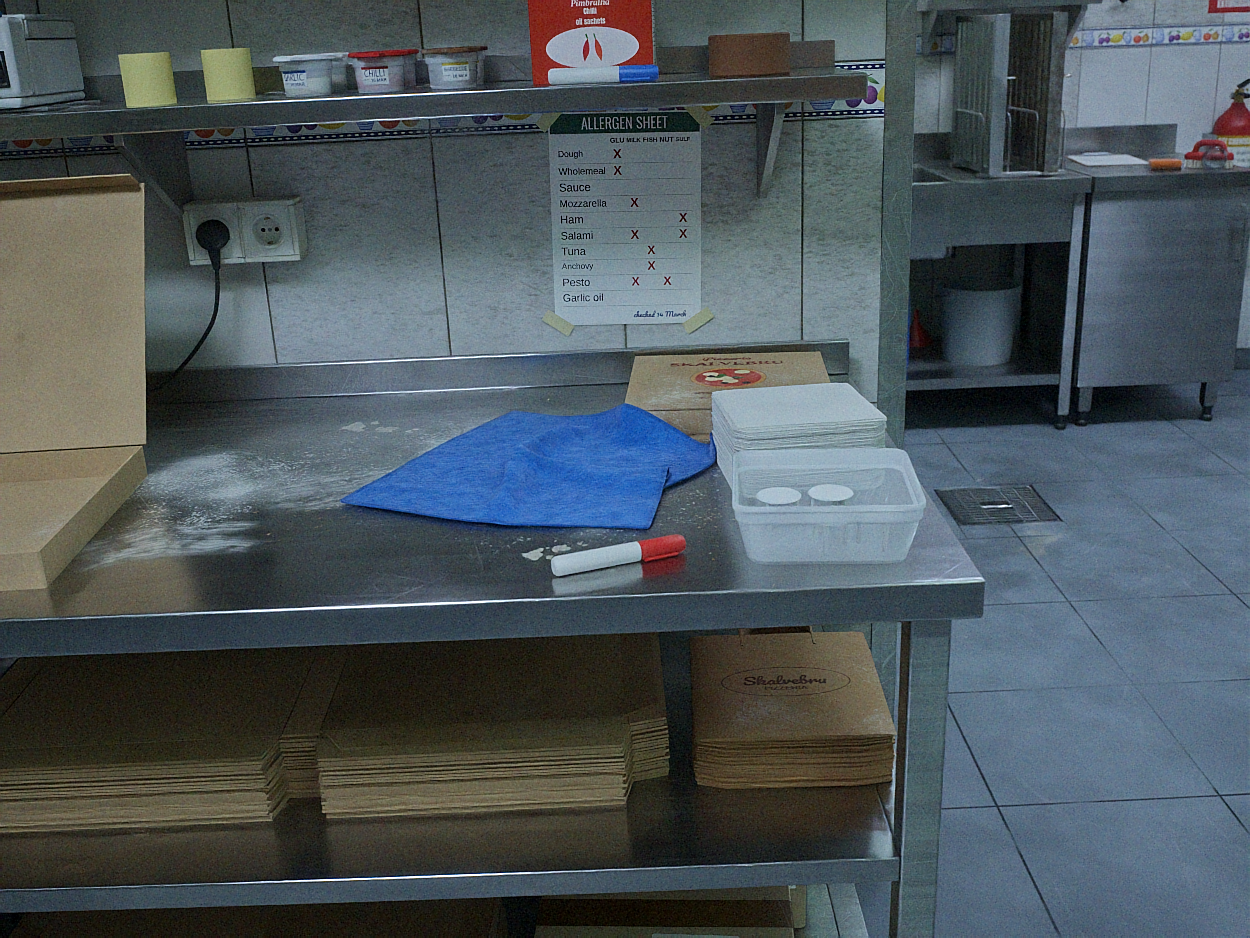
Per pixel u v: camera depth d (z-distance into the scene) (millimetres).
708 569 1154
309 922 1610
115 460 1470
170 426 1671
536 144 1703
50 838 1334
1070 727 2480
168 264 1756
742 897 1469
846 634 1560
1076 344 4161
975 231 4011
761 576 1134
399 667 1504
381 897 1257
